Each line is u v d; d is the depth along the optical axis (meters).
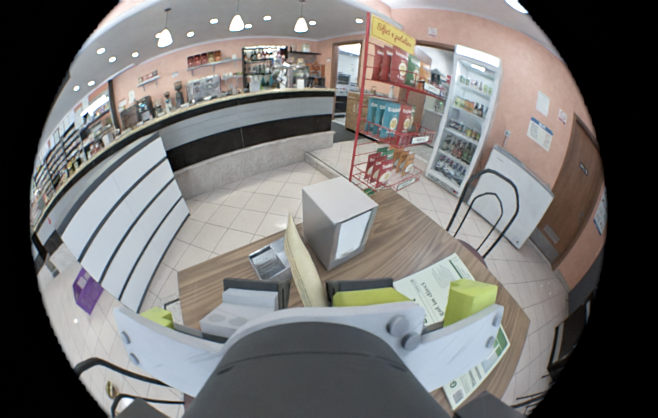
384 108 0.796
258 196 1.989
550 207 0.933
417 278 0.333
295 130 2.331
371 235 0.431
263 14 1.479
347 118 3.486
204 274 0.323
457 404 0.115
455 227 1.523
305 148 2.574
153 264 1.081
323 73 3.795
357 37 2.493
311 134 2.479
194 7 0.660
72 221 0.275
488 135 1.493
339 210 0.288
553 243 0.902
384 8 1.512
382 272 0.353
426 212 1.680
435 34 1.358
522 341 0.147
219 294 0.295
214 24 1.380
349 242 0.338
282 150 2.375
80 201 0.353
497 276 1.039
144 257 0.979
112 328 0.564
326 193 0.321
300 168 2.518
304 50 3.284
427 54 2.269
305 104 2.145
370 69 2.738
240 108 1.715
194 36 1.549
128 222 0.820
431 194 1.951
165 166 1.214
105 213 0.585
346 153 2.667
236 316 0.051
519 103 0.905
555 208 0.840
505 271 1.060
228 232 1.561
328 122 2.547
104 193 0.566
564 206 0.659
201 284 0.305
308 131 2.457
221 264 0.347
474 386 0.130
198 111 1.436
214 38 2.040
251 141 2.065
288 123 2.205
